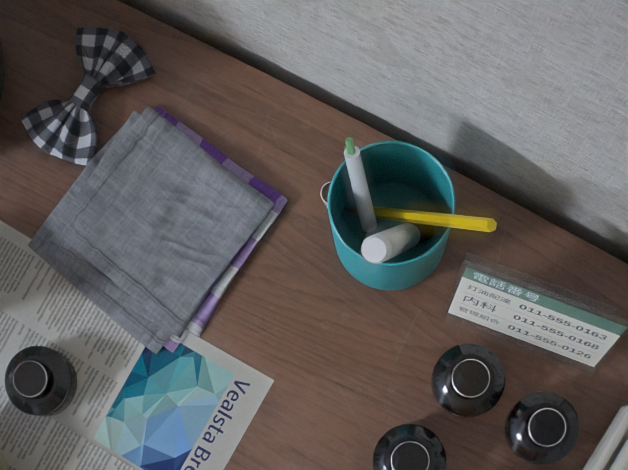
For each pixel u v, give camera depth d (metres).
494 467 0.720
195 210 0.761
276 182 0.770
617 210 0.688
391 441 0.702
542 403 0.700
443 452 0.703
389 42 0.632
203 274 0.749
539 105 0.596
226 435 0.737
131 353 0.752
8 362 0.757
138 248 0.758
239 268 0.753
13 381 0.717
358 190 0.668
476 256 0.750
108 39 0.779
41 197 0.780
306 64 0.758
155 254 0.757
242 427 0.737
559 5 0.470
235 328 0.751
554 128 0.616
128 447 0.739
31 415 0.748
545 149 0.658
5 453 0.744
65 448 0.742
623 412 0.693
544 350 0.734
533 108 0.606
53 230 0.766
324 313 0.749
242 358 0.747
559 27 0.491
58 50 0.803
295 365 0.743
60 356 0.733
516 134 0.662
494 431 0.725
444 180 0.673
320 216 0.763
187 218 0.760
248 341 0.749
